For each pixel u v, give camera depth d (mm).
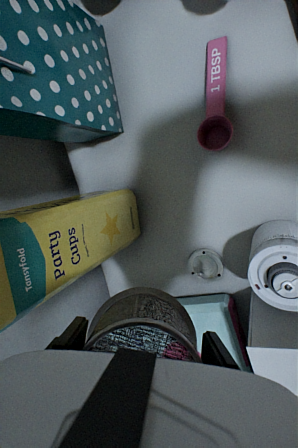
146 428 60
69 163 464
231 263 358
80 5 363
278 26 285
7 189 350
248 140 316
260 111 305
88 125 304
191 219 367
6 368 77
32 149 398
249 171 323
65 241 249
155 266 407
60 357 83
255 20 291
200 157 343
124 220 349
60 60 271
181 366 85
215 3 302
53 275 233
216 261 355
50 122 307
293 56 285
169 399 69
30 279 211
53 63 263
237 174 329
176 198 368
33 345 346
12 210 273
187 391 72
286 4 279
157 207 383
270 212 324
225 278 366
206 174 344
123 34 348
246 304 363
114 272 442
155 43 335
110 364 77
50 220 234
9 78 227
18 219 212
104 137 392
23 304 205
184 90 333
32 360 81
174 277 398
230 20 300
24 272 207
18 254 202
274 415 70
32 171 390
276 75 293
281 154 306
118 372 73
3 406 63
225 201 343
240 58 303
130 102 364
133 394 64
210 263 363
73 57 289
